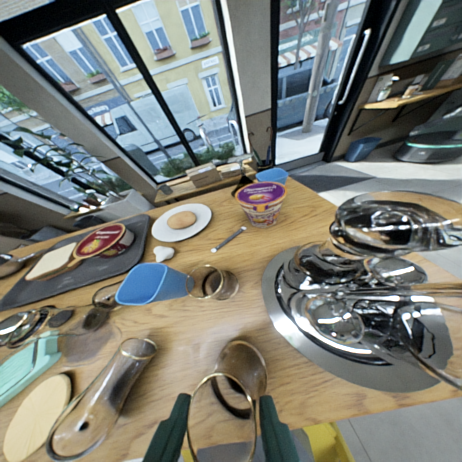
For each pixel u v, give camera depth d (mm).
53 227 2039
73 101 1092
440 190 1250
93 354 198
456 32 983
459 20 934
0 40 802
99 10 810
